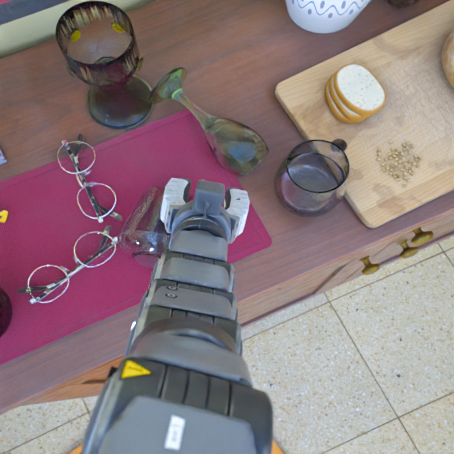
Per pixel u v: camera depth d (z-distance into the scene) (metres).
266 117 0.889
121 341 0.804
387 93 0.876
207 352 0.270
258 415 0.225
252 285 0.823
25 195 0.856
